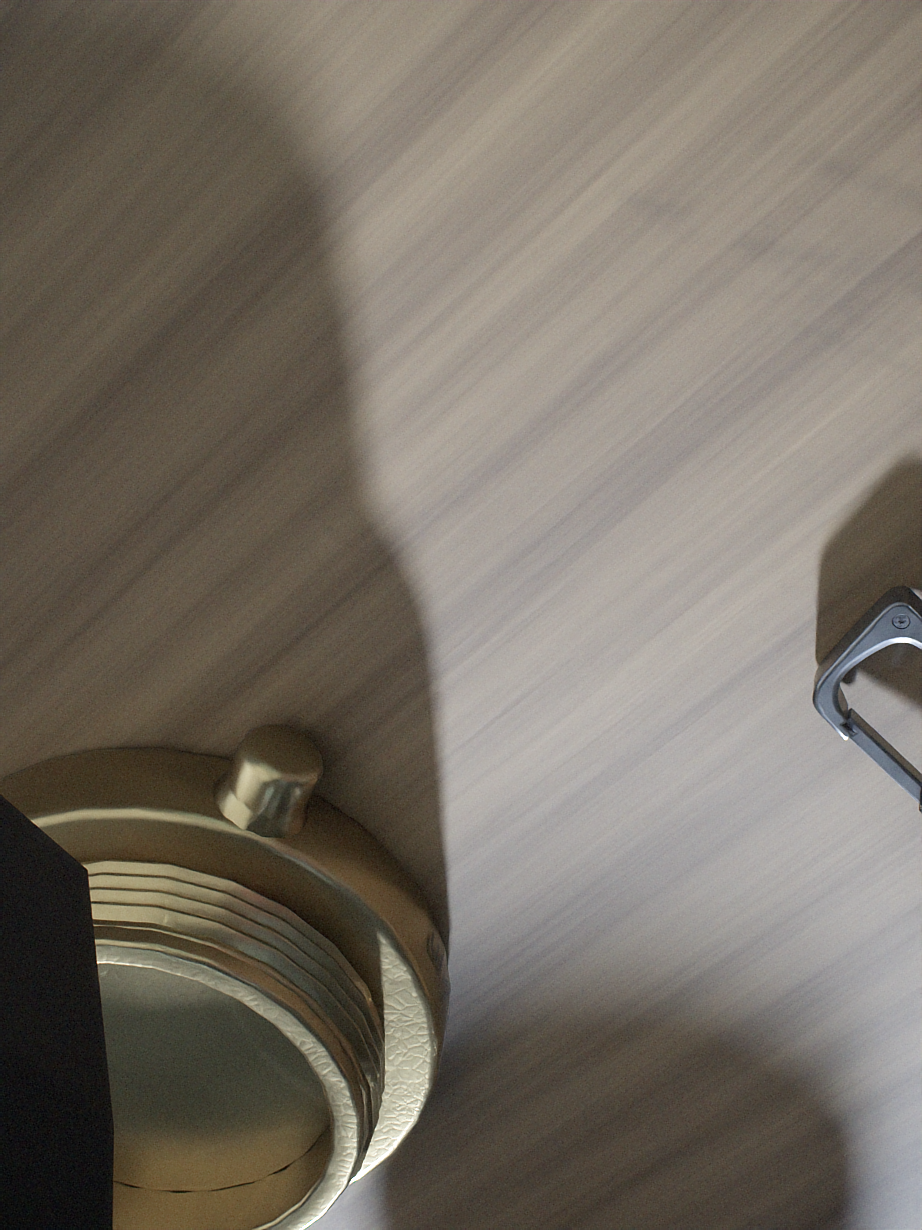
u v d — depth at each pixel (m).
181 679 0.408
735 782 0.407
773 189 0.348
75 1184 0.142
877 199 0.347
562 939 0.431
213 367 0.374
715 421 0.370
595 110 0.344
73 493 0.390
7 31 0.347
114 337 0.373
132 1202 0.439
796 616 0.387
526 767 0.410
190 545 0.393
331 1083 0.404
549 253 0.357
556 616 0.393
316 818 0.412
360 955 0.413
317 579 0.394
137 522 0.391
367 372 0.371
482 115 0.346
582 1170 0.462
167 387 0.377
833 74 0.337
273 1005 0.396
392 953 0.412
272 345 0.371
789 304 0.357
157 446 0.383
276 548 0.391
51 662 0.409
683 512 0.379
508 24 0.338
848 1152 0.452
